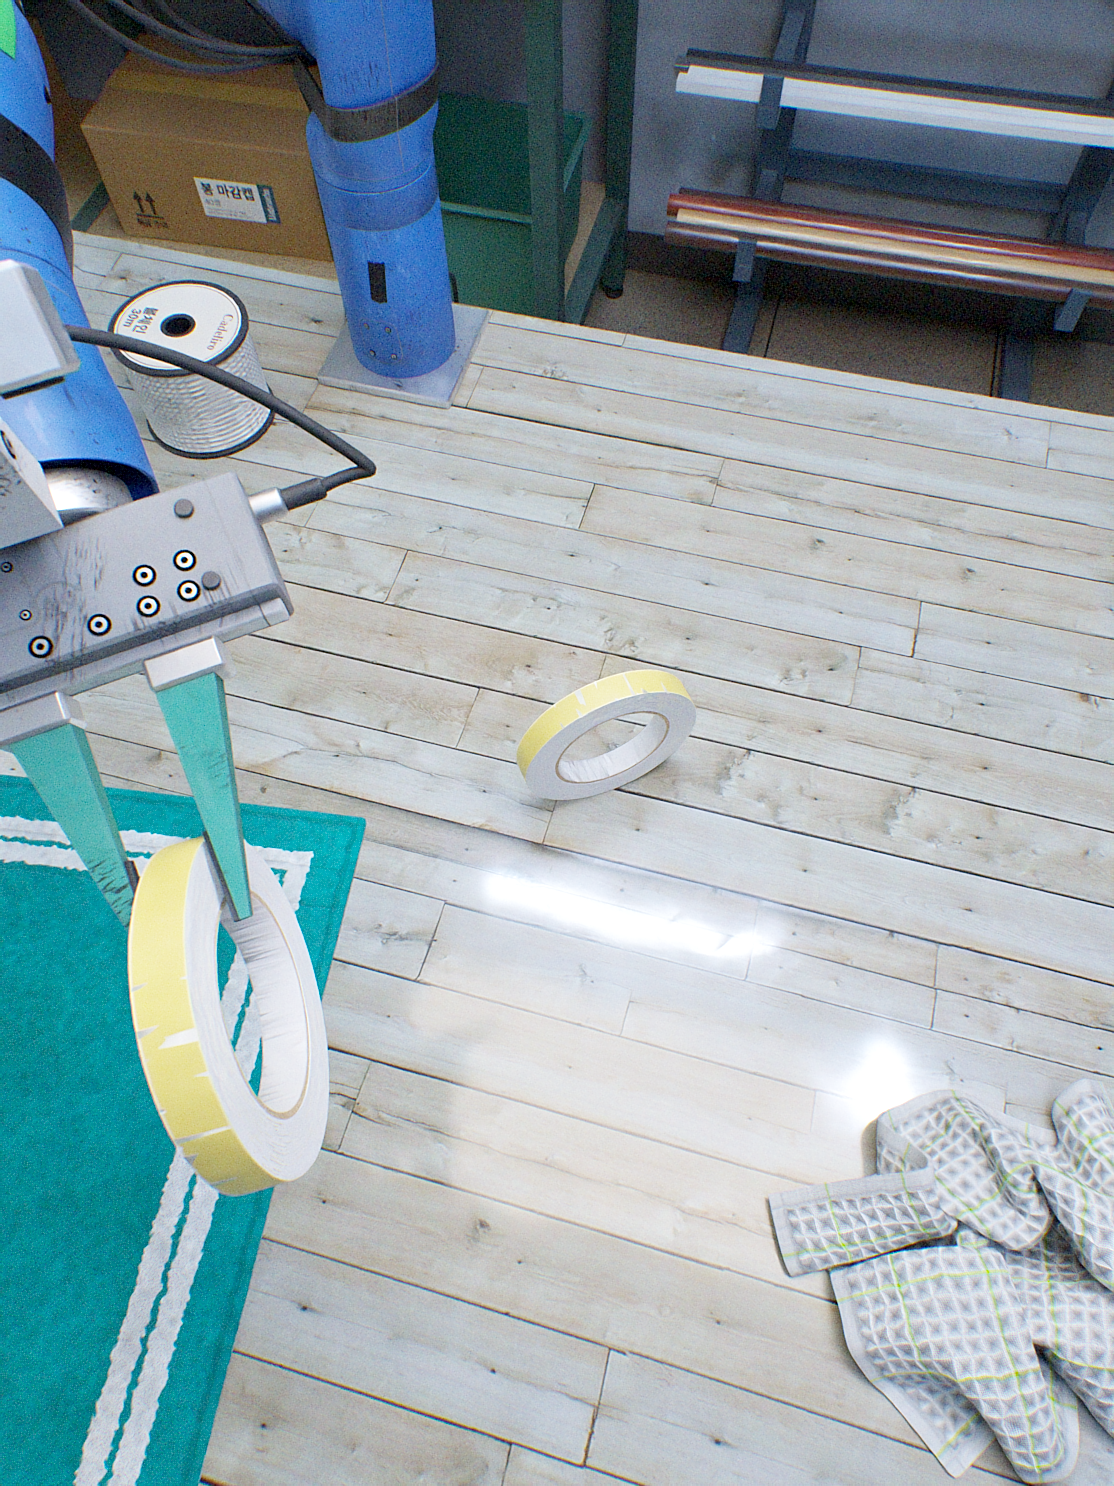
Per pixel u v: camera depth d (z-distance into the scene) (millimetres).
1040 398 2087
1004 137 1883
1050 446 912
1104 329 2130
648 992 684
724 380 955
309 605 837
